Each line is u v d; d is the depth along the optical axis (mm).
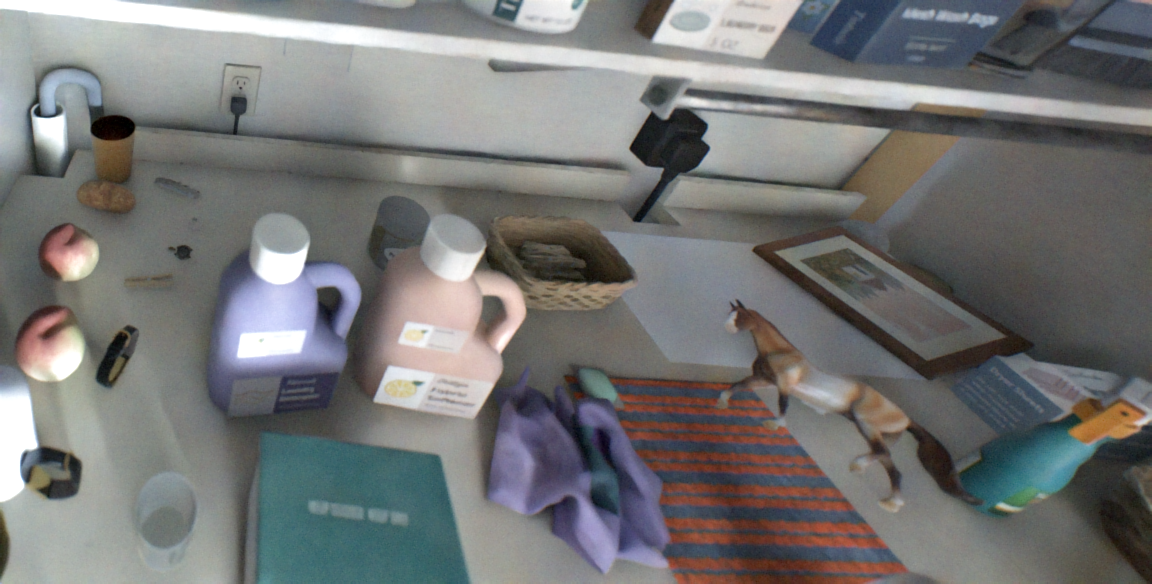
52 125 932
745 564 547
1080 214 800
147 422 605
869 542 578
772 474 629
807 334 822
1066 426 576
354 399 655
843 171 1084
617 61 499
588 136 1040
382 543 439
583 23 559
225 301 549
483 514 564
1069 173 814
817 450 665
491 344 624
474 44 490
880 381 764
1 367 519
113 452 575
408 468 491
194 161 1008
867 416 626
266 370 573
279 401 607
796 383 673
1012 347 781
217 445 592
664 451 638
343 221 924
